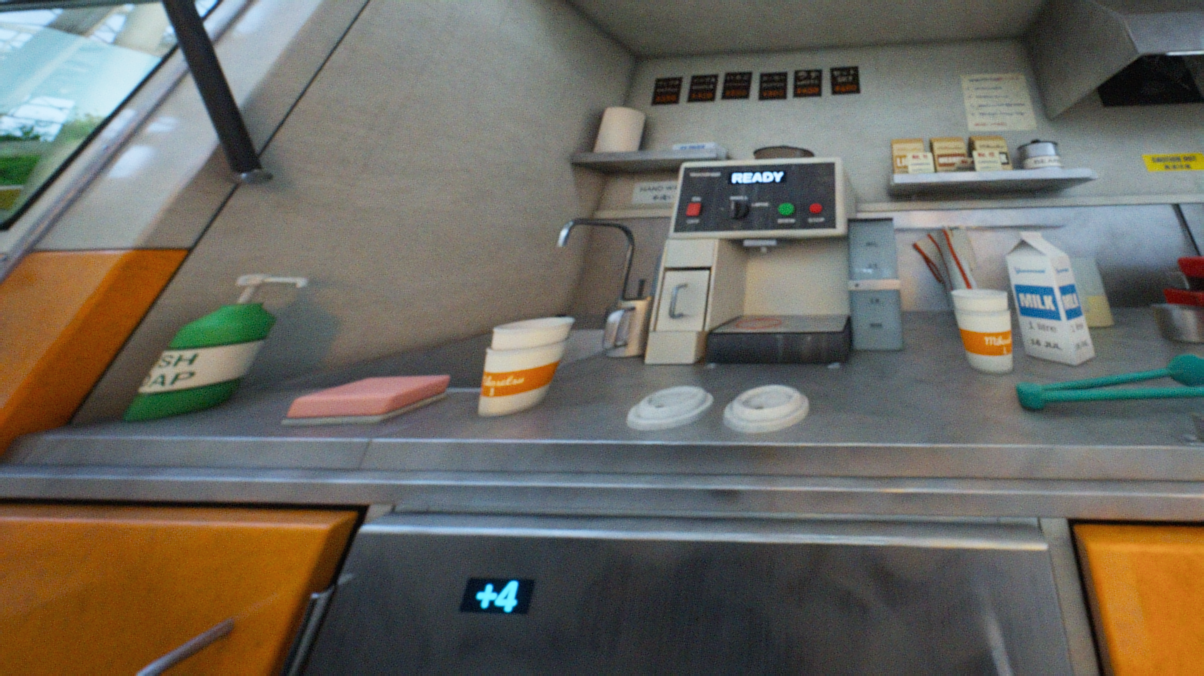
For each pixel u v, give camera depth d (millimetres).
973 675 218
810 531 254
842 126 1128
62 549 273
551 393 414
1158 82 1079
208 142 448
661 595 241
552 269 905
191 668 241
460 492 285
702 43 1217
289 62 512
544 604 243
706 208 599
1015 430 309
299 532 268
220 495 295
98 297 377
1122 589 228
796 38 1200
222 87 441
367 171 584
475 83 753
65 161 507
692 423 334
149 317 403
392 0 628
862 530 254
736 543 249
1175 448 279
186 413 380
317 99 535
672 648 231
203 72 430
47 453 330
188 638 248
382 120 606
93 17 846
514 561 253
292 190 507
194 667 241
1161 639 219
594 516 273
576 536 257
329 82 548
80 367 367
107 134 527
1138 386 398
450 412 369
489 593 246
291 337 499
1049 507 259
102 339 378
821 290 673
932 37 1211
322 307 528
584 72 1047
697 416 344
